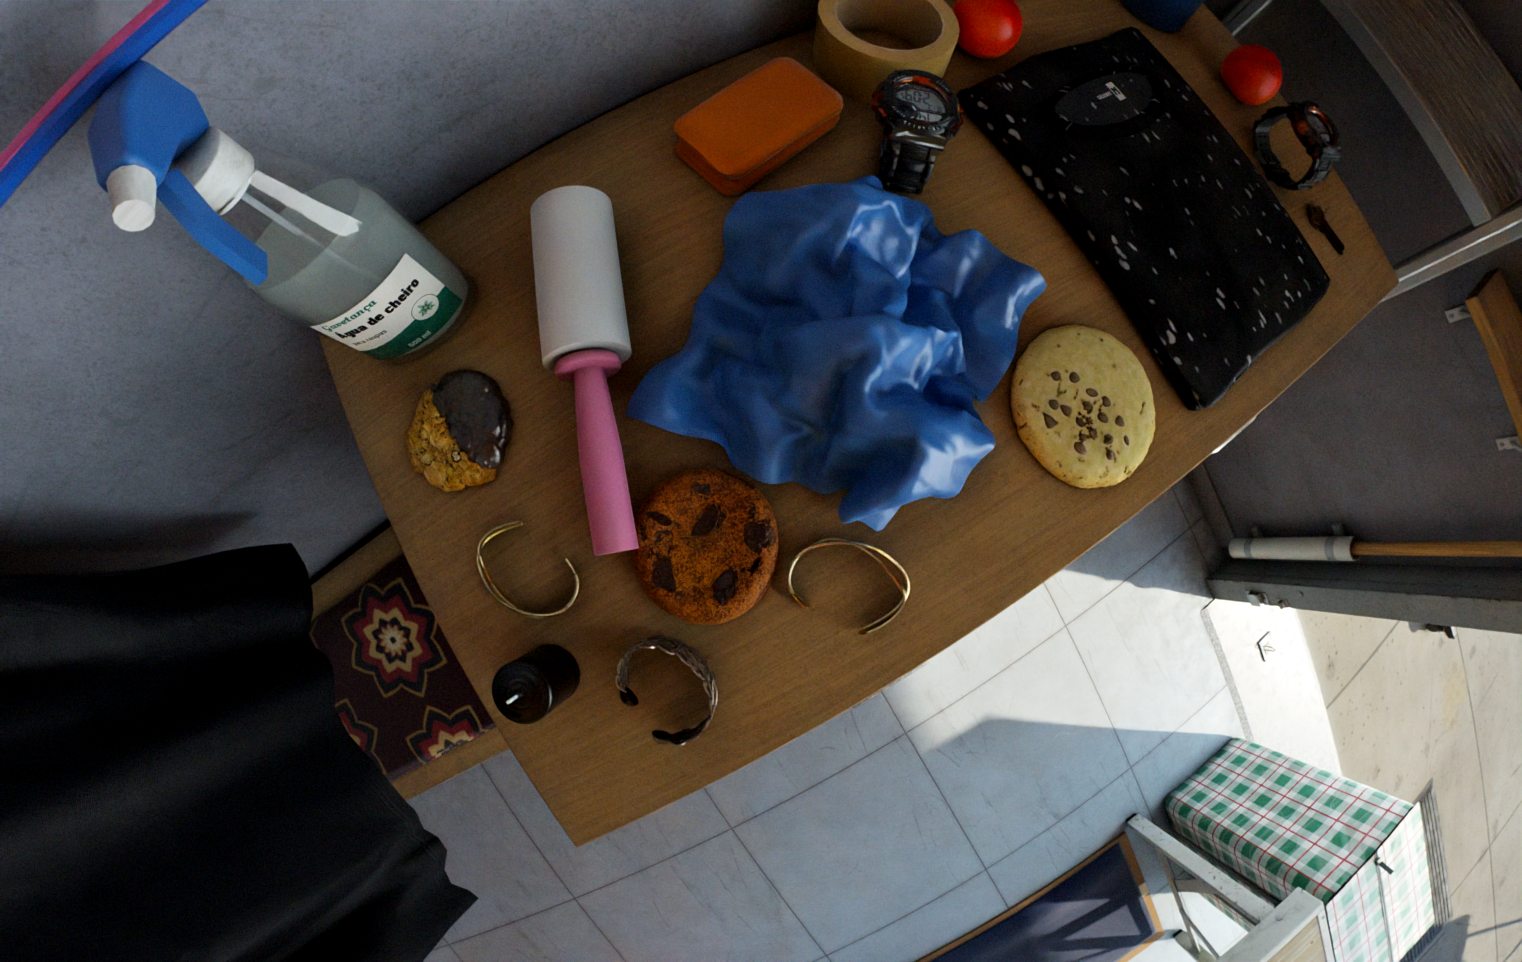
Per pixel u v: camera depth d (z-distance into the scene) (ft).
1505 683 3.770
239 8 0.453
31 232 0.463
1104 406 1.003
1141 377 1.020
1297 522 2.966
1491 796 3.685
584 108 1.067
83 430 0.828
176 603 1.059
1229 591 3.610
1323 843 2.310
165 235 0.665
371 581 2.508
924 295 1.011
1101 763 3.774
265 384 1.204
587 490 0.938
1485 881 3.611
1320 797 2.602
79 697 0.731
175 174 0.394
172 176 0.388
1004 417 1.060
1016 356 1.066
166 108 0.363
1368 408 2.116
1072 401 1.004
